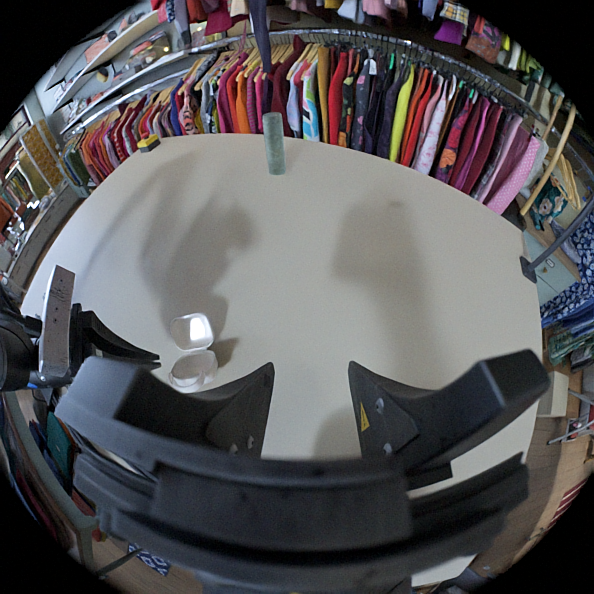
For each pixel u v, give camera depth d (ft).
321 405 0.871
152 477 0.647
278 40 1.658
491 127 1.000
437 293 1.070
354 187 1.424
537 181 1.438
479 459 0.673
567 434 1.498
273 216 1.306
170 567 1.507
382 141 1.668
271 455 0.783
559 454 1.726
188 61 2.062
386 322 1.013
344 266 1.144
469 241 1.233
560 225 1.835
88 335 0.492
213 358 0.881
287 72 1.402
